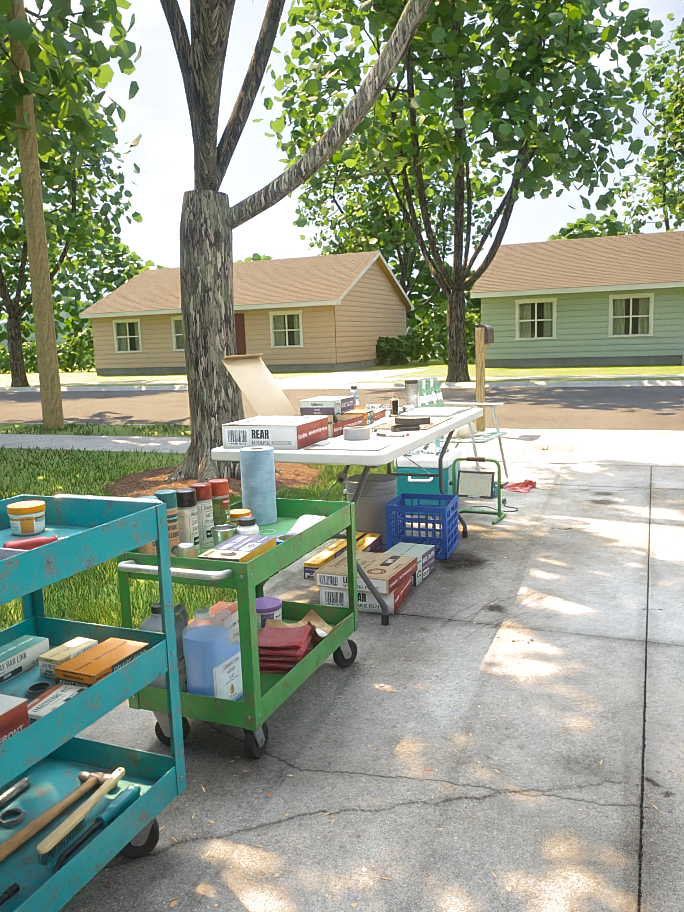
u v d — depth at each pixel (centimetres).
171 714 171.5
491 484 476.4
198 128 599.5
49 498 179.1
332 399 379.0
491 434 585.9
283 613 282.8
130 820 158.8
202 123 577.9
